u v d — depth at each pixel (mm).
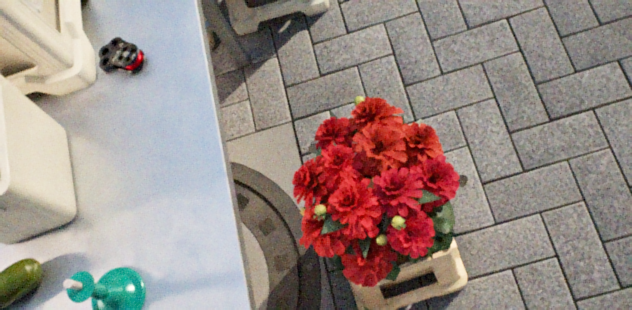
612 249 1401
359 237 964
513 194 1492
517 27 1651
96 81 1222
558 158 1501
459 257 1414
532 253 1434
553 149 1512
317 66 1740
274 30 1807
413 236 944
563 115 1540
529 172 1504
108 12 1280
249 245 1585
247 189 1647
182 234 1065
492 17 1675
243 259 1038
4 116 952
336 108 1676
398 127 1039
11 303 1065
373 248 984
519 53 1622
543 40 1622
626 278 1373
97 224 1106
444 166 965
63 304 1064
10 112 994
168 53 1210
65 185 1102
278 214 1604
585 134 1509
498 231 1468
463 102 1604
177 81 1182
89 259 1084
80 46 1197
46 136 1094
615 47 1572
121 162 1142
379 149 972
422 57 1676
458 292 1437
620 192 1442
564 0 1649
